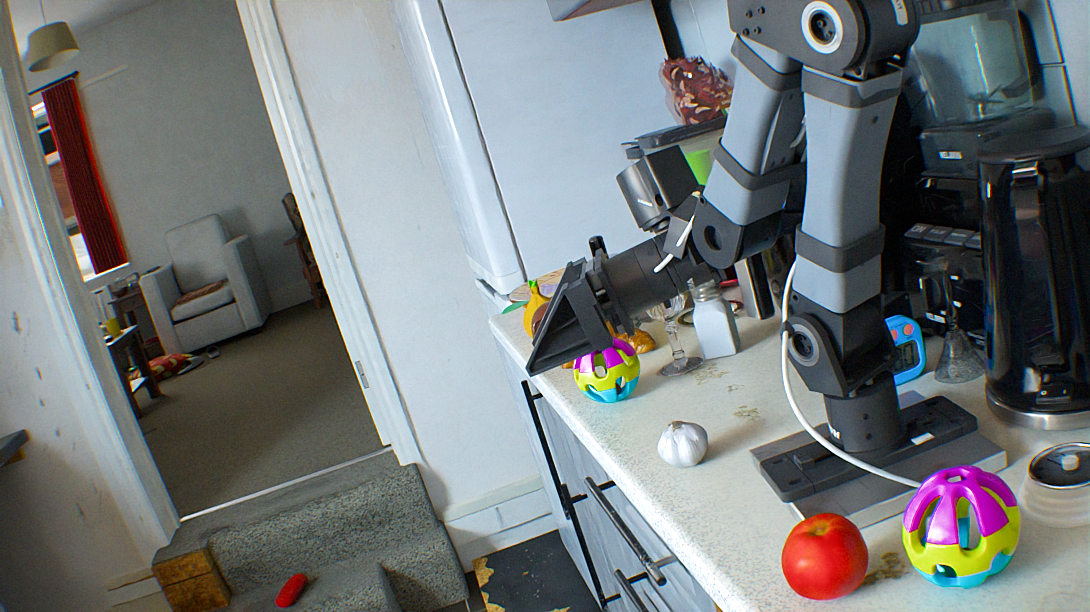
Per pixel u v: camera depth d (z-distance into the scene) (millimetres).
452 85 1787
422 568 2508
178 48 6401
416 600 2524
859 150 615
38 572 2412
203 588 2424
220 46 6481
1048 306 598
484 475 2689
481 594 2563
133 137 6441
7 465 2338
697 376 1110
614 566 1533
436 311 2571
